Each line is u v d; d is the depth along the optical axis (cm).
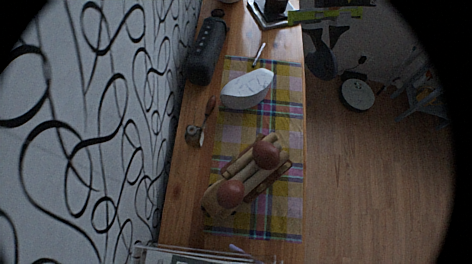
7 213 17.5
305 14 42.9
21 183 19.3
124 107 40.1
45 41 19.5
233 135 69.3
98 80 30.8
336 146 169.3
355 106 170.1
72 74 25.0
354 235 150.7
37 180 21.5
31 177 20.6
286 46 79.0
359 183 161.0
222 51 78.5
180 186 65.2
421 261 143.0
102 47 30.3
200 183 65.3
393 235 149.7
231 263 46.2
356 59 166.3
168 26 58.2
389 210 154.9
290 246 60.2
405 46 139.2
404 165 164.4
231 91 64.4
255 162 46.9
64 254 26.5
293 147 67.9
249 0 83.9
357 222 153.2
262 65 76.5
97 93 31.0
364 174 162.9
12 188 18.1
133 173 47.5
